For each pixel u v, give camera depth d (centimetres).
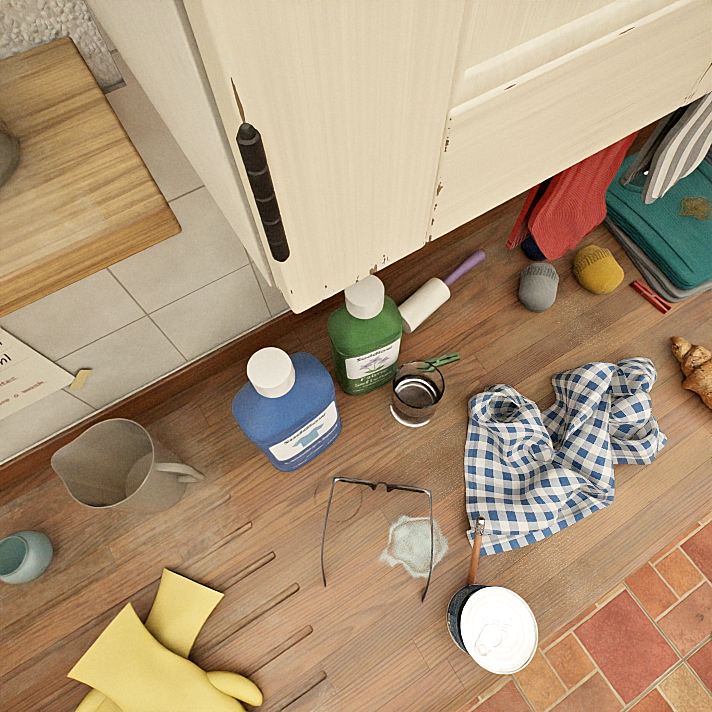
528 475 70.0
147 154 44.3
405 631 63.8
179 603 64.5
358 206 16.8
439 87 14.3
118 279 54.3
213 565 68.1
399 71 13.0
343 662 62.5
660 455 72.6
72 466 74.9
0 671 63.4
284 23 10.3
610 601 143.8
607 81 19.2
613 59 18.2
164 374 74.3
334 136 13.6
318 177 14.6
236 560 68.3
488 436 73.6
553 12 15.3
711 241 82.7
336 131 13.5
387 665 62.2
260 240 18.6
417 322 80.2
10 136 30.0
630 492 70.5
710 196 87.0
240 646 63.7
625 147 37.4
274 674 62.2
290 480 72.9
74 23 34.5
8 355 53.9
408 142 15.5
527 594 65.2
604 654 138.1
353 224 17.4
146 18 14.5
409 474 72.7
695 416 75.0
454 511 70.1
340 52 11.6
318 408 57.4
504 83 16.1
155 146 44.1
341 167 14.8
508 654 53.1
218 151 15.2
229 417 77.5
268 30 10.2
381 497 71.3
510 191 22.1
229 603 65.9
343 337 60.9
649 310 83.4
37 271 25.9
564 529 68.6
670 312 83.1
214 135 14.4
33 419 65.8
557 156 21.9
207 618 65.2
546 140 20.2
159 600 64.9
